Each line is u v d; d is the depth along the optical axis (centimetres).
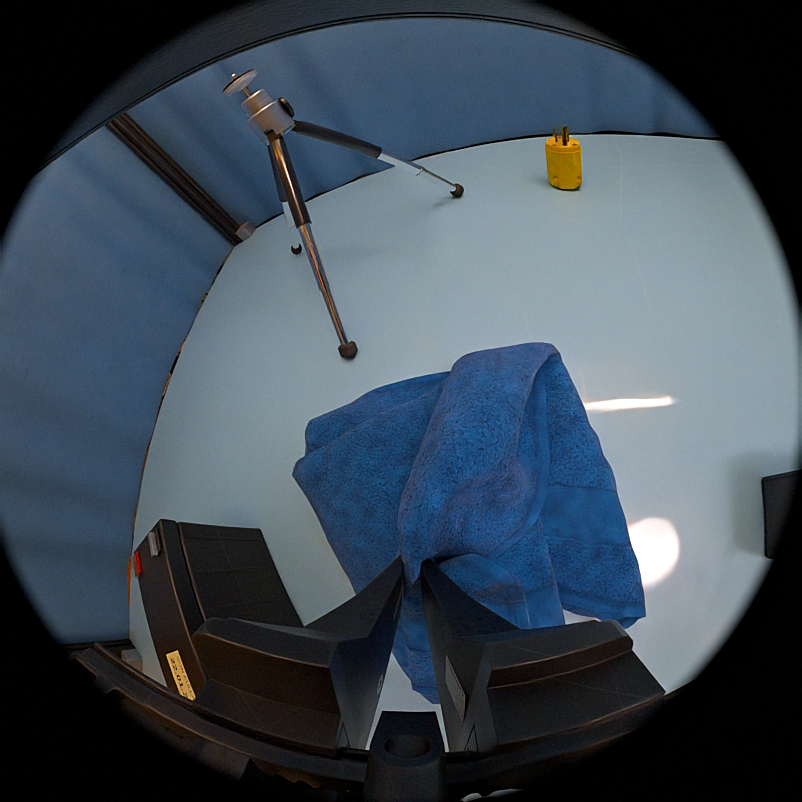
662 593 8.6
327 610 16.2
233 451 26.1
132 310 34.2
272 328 31.2
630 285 16.0
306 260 34.5
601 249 18.0
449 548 10.3
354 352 23.1
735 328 10.7
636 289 15.6
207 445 28.6
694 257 13.7
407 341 22.3
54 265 20.4
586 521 10.8
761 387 8.8
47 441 20.9
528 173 25.0
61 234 20.1
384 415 16.9
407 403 17.5
